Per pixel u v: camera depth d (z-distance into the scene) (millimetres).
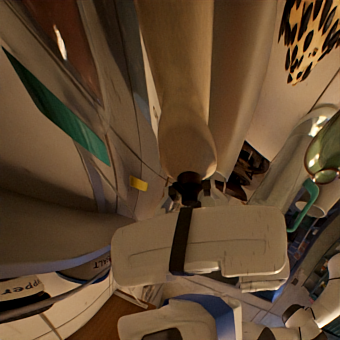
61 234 135
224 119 218
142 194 364
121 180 265
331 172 193
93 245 144
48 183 182
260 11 198
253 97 226
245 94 216
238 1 193
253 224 124
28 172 172
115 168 247
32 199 170
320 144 191
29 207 153
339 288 413
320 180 201
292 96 238
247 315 2704
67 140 192
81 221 180
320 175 198
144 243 132
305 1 157
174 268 119
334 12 154
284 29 172
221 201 130
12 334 217
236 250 130
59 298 120
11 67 168
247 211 122
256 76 217
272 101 252
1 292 127
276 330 362
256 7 196
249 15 196
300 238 2854
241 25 197
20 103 169
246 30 198
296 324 445
